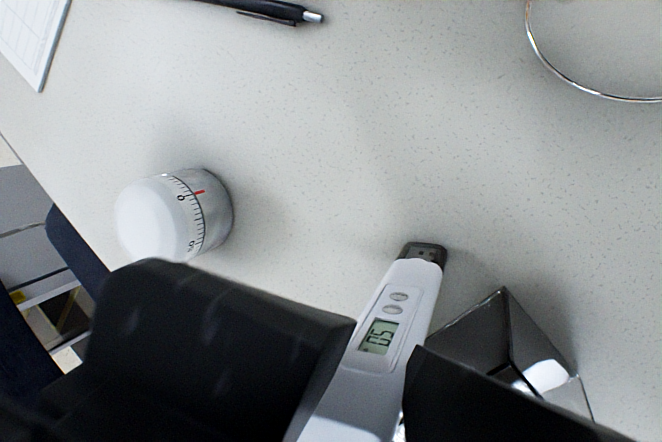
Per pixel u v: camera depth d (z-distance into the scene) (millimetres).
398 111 221
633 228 187
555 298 212
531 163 201
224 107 264
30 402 690
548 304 214
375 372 114
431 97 213
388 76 219
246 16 242
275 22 232
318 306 274
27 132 359
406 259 206
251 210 276
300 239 266
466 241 224
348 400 103
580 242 200
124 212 239
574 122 187
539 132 195
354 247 253
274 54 241
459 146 213
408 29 208
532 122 196
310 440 100
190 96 273
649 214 183
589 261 200
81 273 854
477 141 209
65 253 859
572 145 190
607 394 211
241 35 247
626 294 196
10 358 716
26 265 928
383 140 229
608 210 190
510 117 199
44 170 361
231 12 245
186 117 278
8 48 337
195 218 243
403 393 110
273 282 284
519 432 59
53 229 857
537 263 211
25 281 899
